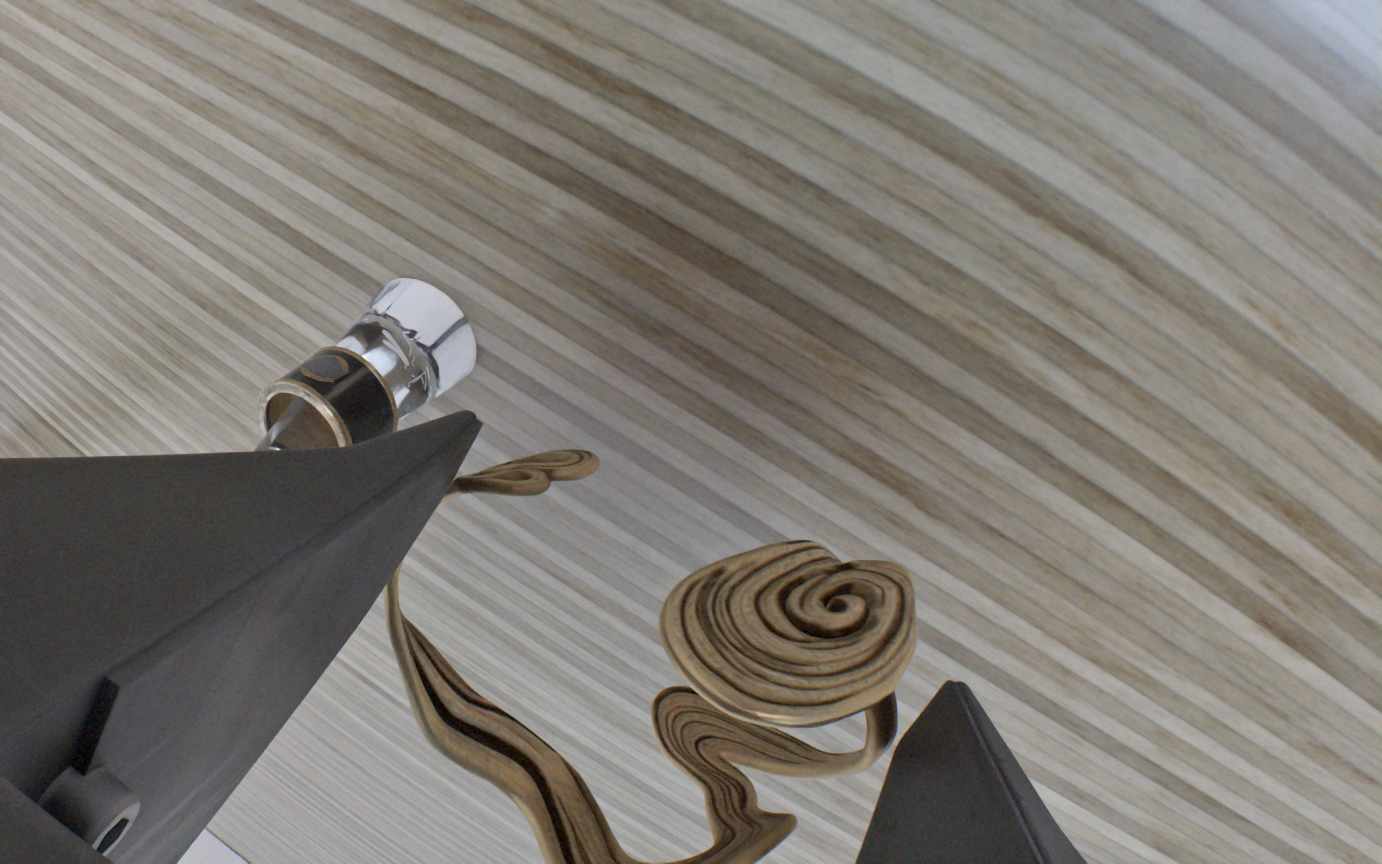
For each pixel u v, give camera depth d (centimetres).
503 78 14.7
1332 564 9.8
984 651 14.5
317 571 6.9
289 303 20.7
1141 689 12.8
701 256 14.3
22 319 29.5
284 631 6.9
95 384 28.5
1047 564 13.0
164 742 5.6
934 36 10.6
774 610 8.5
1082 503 12.2
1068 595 13.0
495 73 14.8
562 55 13.9
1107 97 9.6
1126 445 11.4
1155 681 12.6
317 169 18.1
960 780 8.0
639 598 19.0
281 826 43.6
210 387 24.4
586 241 15.4
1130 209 10.0
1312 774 11.0
